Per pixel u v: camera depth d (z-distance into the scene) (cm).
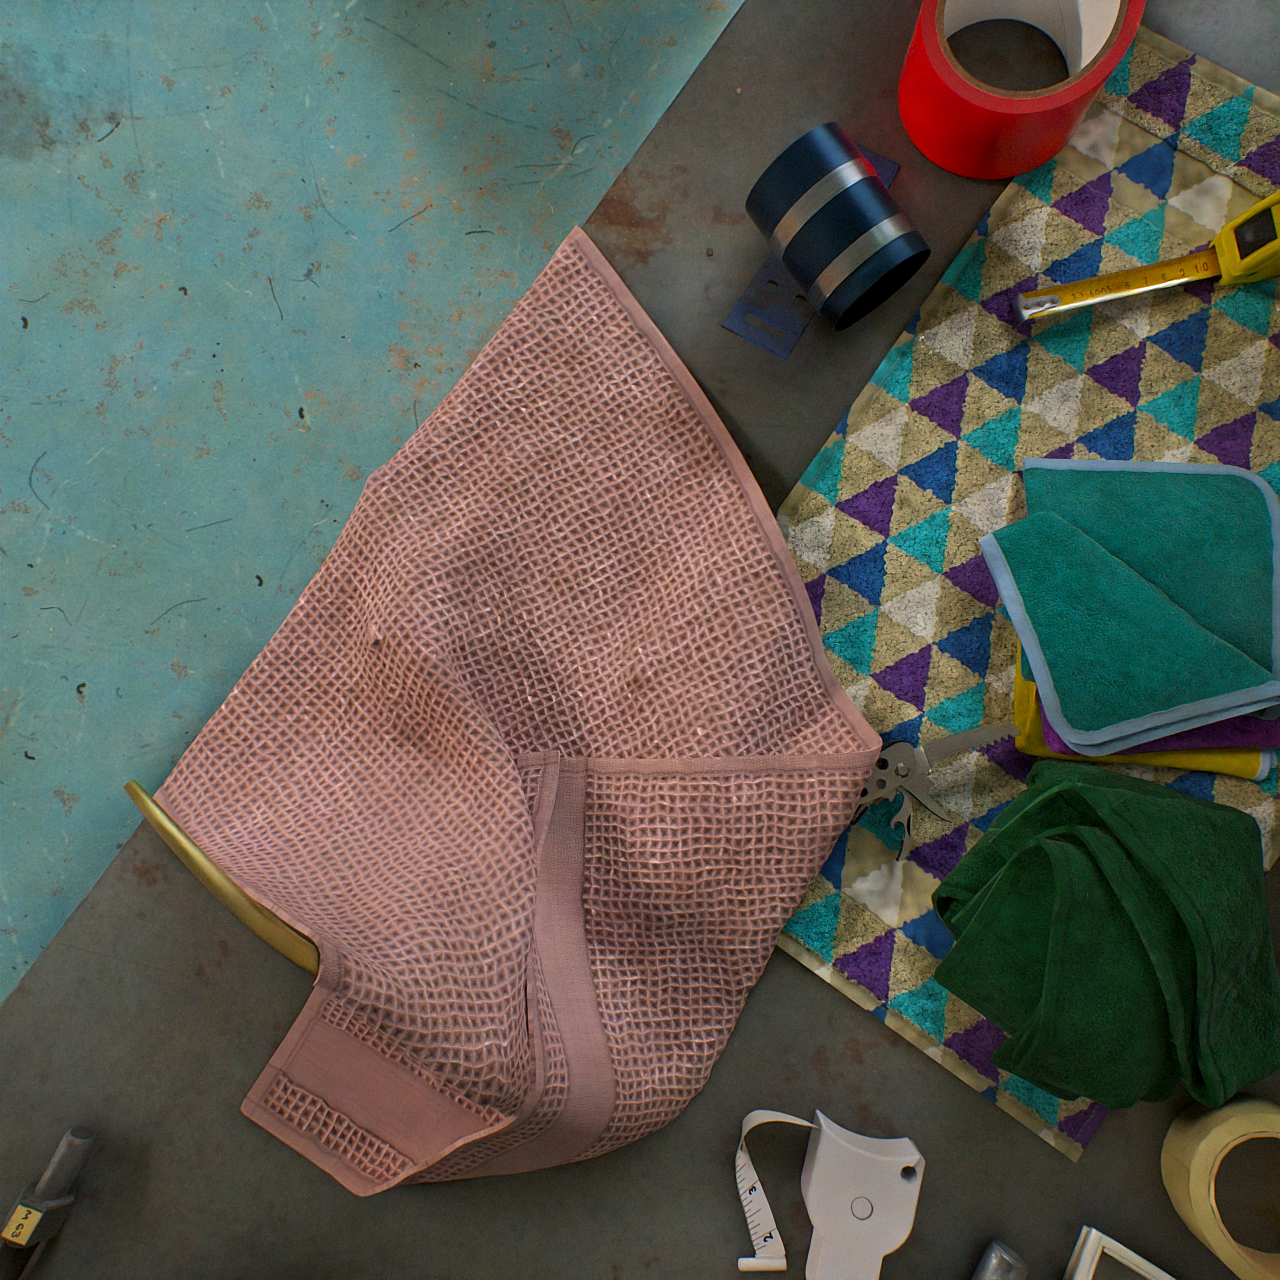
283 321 147.3
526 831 47.6
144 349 147.4
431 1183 51.4
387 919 42.1
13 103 150.9
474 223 147.9
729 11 149.8
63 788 142.1
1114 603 49.3
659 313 55.1
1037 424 53.6
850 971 51.4
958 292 54.3
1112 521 51.4
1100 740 49.8
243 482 145.3
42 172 150.0
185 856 34.6
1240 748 51.1
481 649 52.5
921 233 55.1
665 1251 50.8
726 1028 50.8
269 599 143.7
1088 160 54.7
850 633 52.8
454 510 53.7
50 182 149.9
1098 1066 47.2
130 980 52.6
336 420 145.8
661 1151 51.2
